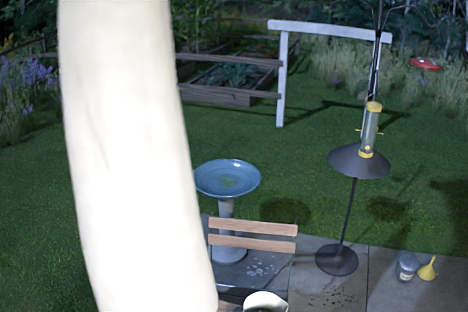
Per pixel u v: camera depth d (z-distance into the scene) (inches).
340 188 132.35
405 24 364.83
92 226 20.19
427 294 83.57
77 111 17.14
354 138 172.56
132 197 19.18
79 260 93.94
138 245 20.53
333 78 256.97
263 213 118.21
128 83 16.79
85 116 17.13
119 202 19.15
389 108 216.30
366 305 83.12
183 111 199.50
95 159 18.09
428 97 248.72
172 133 19.82
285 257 99.65
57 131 175.37
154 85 17.86
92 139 17.57
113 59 15.93
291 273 93.97
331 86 247.01
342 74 263.23
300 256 99.97
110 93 16.53
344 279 91.37
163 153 19.61
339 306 82.98
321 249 101.29
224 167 95.93
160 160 19.62
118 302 22.93
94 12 14.74
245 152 157.52
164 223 21.08
